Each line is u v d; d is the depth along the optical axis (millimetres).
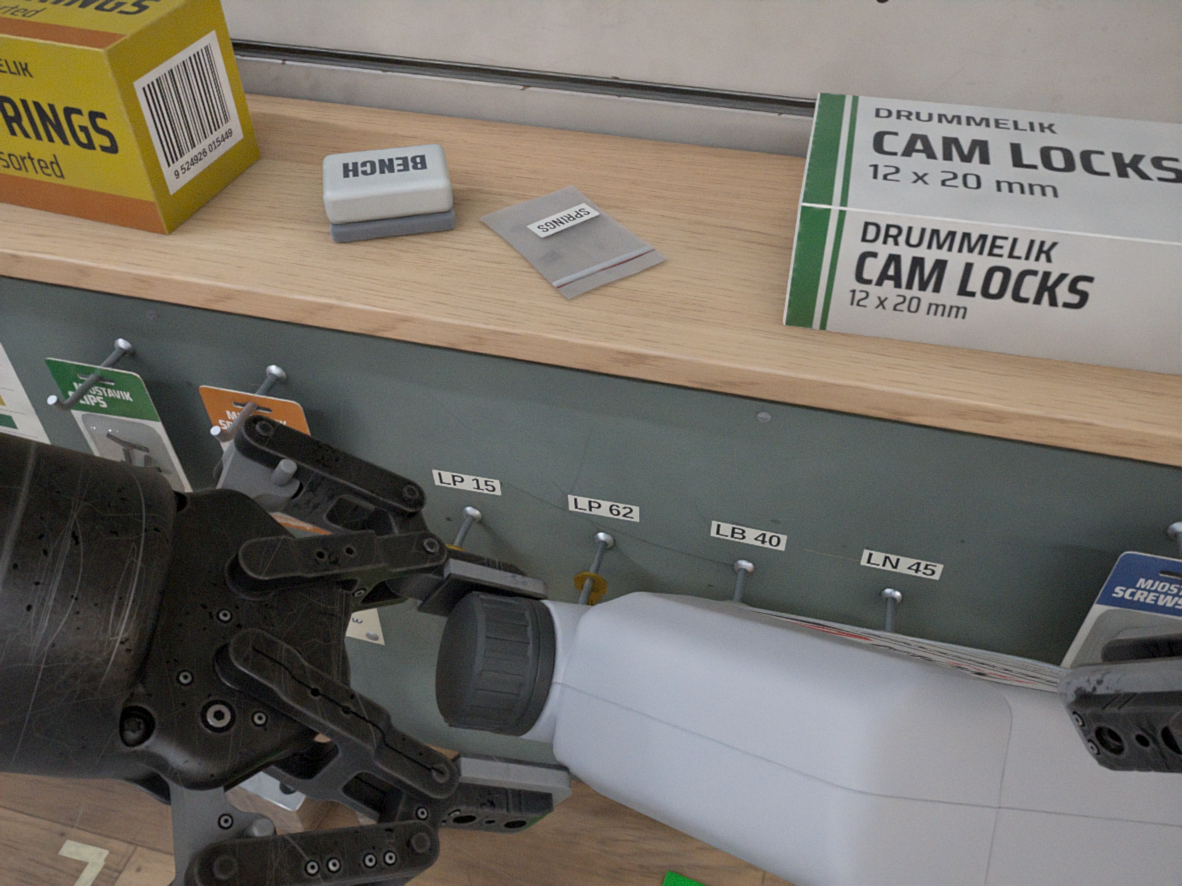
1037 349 458
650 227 545
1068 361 460
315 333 534
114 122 503
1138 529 479
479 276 513
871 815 231
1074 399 441
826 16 548
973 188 444
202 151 555
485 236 540
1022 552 507
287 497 300
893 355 464
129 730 229
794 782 240
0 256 540
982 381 450
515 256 526
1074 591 516
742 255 524
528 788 284
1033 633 544
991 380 451
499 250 530
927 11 533
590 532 584
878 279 453
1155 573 458
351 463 311
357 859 239
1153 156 462
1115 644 231
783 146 603
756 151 610
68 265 531
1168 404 438
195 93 540
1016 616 539
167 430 623
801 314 474
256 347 553
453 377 529
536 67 610
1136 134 478
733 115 598
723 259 522
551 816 766
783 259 521
